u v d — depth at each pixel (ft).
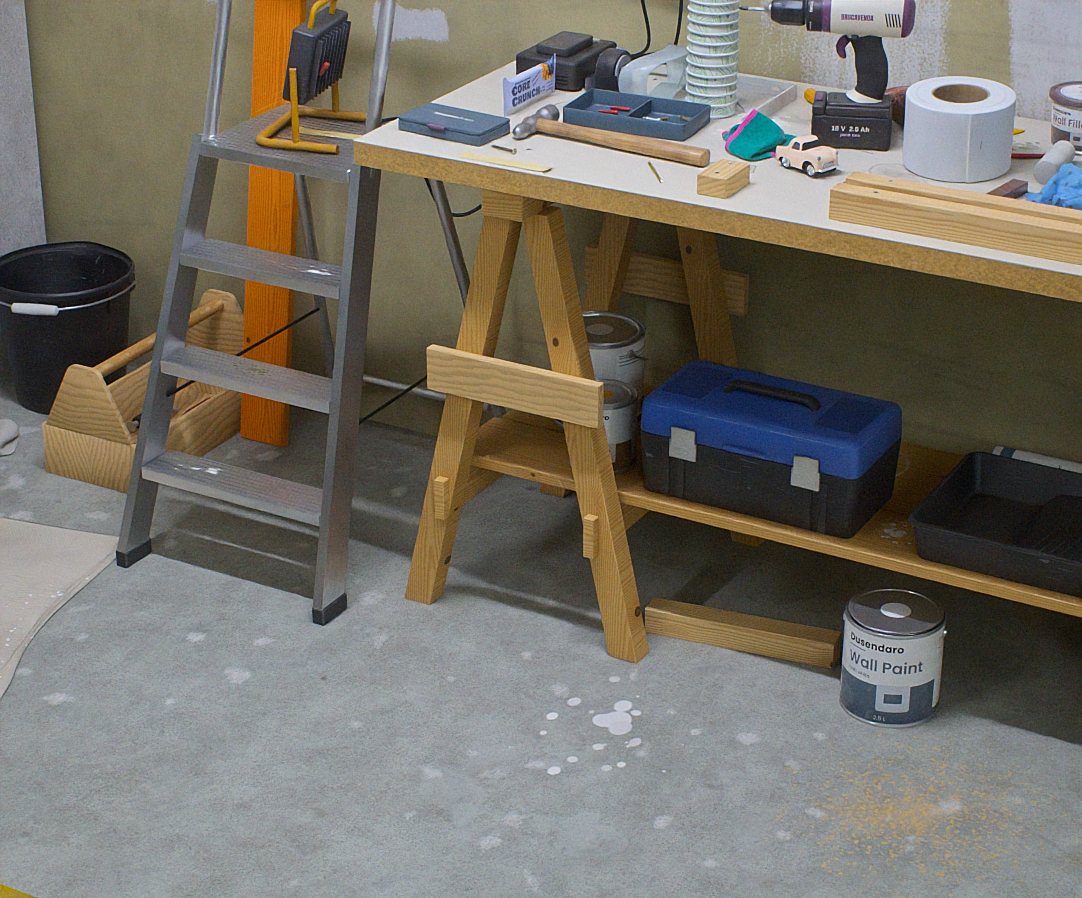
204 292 15.037
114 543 13.522
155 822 11.075
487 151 11.626
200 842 10.932
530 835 10.987
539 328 14.161
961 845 10.923
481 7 13.518
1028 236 10.333
